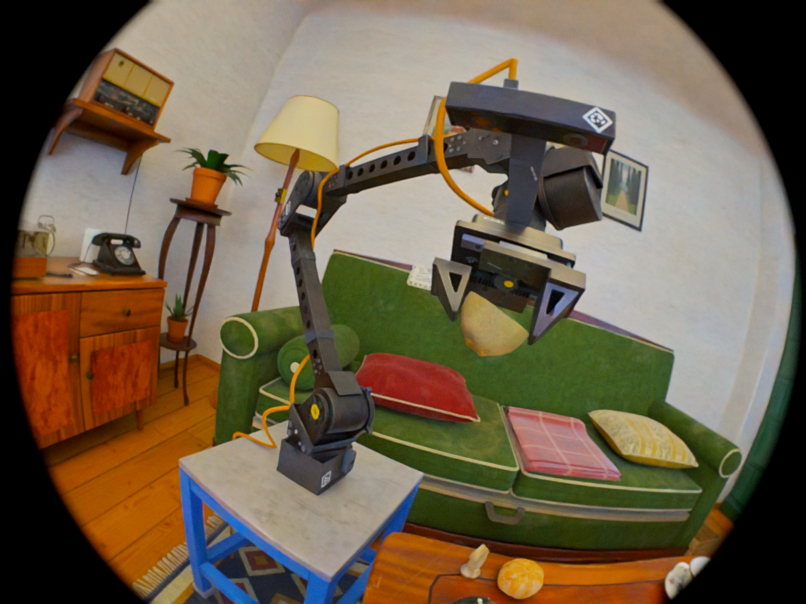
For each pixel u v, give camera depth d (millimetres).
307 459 498
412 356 1500
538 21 1383
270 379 1084
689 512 798
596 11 1099
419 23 1636
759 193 1357
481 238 285
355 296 1563
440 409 986
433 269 298
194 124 1335
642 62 1306
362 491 543
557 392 1424
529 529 848
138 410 1020
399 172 468
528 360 1452
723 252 1459
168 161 1269
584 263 1609
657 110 1468
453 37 1617
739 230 1422
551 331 1465
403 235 1725
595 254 1597
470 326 265
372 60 1689
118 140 916
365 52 1691
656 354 1415
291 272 1814
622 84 1492
